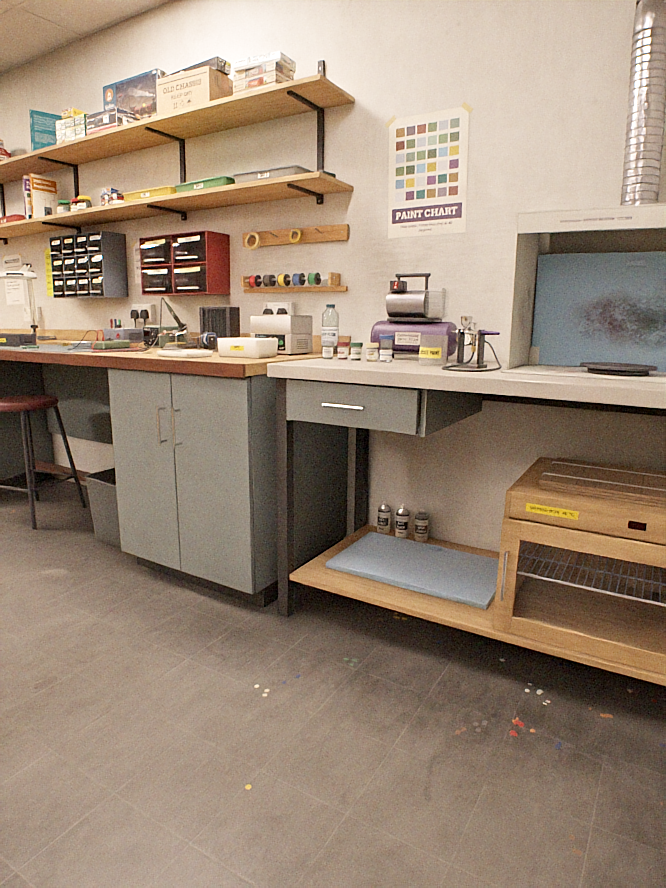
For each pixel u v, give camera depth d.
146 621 1.848
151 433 1.986
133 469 2.074
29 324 3.356
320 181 1.971
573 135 1.701
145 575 2.183
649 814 1.107
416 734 1.352
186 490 1.945
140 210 2.512
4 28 2.585
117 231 2.816
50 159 2.754
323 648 1.715
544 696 1.491
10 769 1.205
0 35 2.651
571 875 0.980
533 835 1.067
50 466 3.205
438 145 1.920
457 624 1.572
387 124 1.998
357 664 1.635
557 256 1.674
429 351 1.674
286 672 1.593
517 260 1.503
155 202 2.338
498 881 0.973
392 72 1.955
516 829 1.082
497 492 2.040
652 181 1.525
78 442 3.302
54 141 2.830
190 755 1.272
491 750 1.298
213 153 2.421
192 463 1.905
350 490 2.368
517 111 1.771
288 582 1.864
